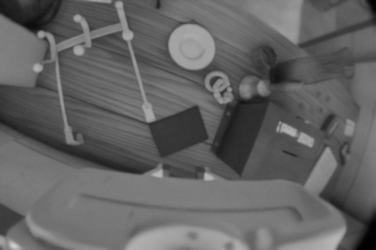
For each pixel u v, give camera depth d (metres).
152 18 0.331
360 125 0.547
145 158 0.363
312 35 1.402
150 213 0.076
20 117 0.308
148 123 0.358
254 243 0.051
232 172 0.400
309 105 0.420
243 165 0.272
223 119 0.376
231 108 0.376
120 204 0.081
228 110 0.375
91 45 0.320
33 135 0.318
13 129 0.310
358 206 0.426
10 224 0.104
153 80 0.347
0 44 0.175
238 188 0.100
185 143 0.366
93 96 0.332
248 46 0.370
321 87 0.423
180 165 0.377
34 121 0.316
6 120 0.302
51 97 0.317
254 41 0.371
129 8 0.321
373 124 0.474
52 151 0.314
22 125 0.311
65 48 0.310
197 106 0.361
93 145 0.343
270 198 0.085
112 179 0.105
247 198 0.088
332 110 0.443
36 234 0.050
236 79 0.374
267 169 0.271
